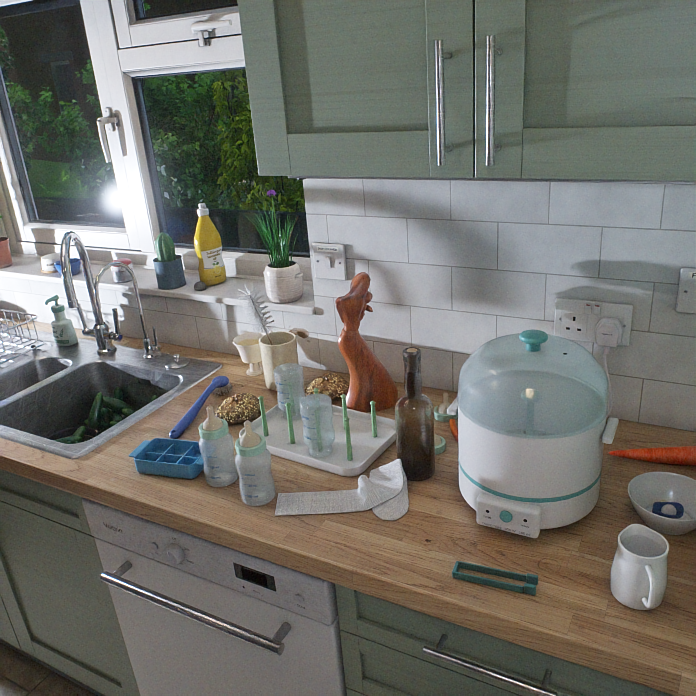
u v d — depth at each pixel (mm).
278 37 1055
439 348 1495
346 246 1509
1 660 2031
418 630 1056
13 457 1388
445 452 1290
